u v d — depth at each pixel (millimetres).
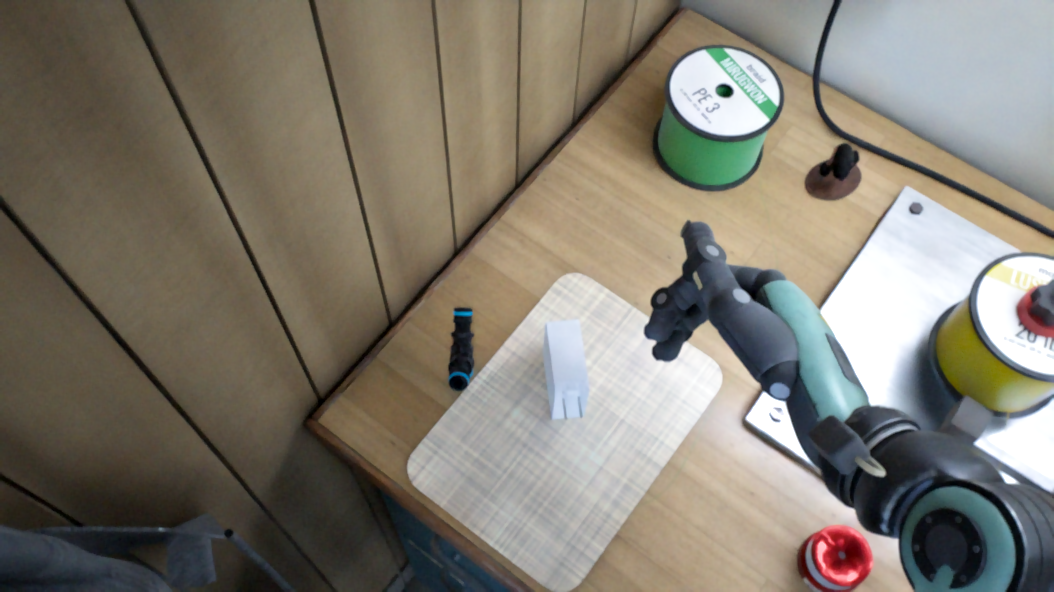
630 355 874
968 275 903
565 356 800
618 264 918
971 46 878
